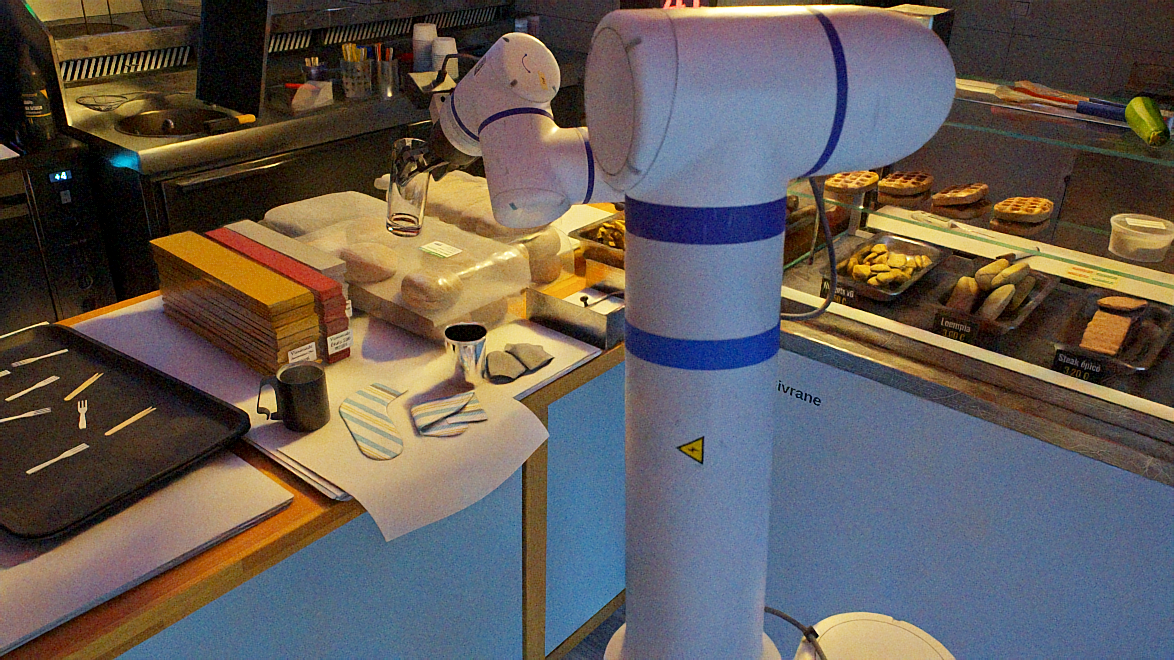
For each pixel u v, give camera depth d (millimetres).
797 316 810
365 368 1574
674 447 689
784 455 1883
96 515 1186
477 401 1478
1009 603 1671
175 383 1461
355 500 1293
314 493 1288
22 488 1239
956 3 4336
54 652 1022
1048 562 1597
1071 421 1513
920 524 1734
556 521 1899
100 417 1397
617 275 1853
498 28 4311
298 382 1425
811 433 1822
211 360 1584
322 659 1478
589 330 1693
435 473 1339
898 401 1677
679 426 682
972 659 1761
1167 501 1438
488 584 1778
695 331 655
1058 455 1523
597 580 2118
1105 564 1534
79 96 3053
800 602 1989
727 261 638
